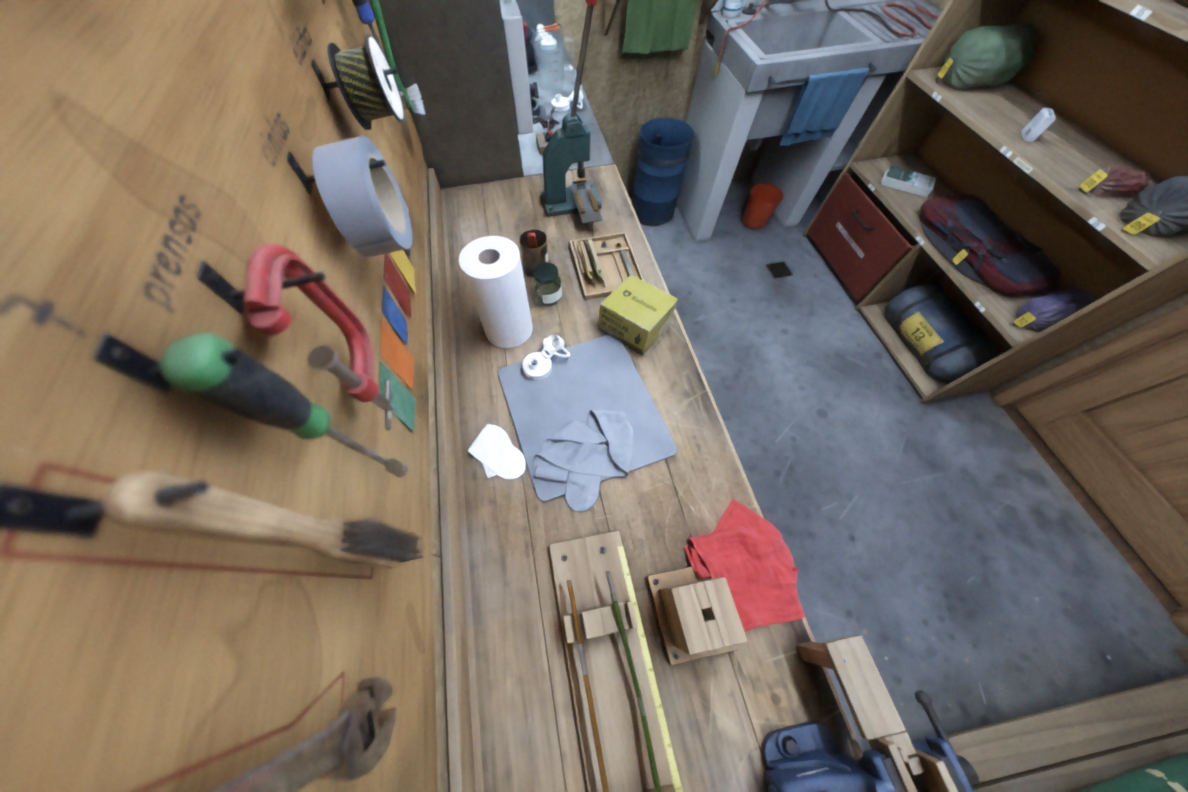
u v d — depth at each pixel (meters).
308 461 0.321
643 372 0.887
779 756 0.560
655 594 0.660
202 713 0.199
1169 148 1.209
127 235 0.206
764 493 1.638
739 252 2.306
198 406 0.229
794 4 1.794
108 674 0.163
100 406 0.179
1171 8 1.002
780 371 1.914
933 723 0.546
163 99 0.245
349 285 0.457
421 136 1.088
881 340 1.982
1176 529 1.375
